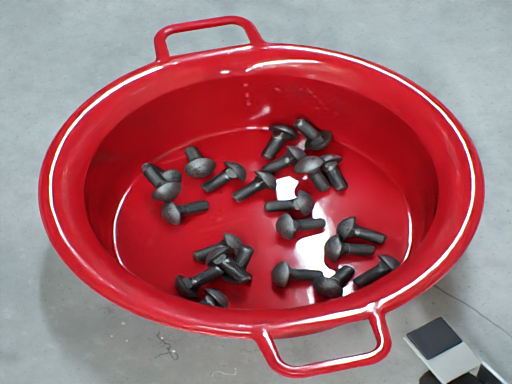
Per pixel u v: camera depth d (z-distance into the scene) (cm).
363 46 121.3
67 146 98.9
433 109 100.6
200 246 105.6
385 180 109.8
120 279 90.7
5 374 98.3
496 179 110.1
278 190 109.4
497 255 104.8
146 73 103.9
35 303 102.6
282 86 107.8
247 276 99.8
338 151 112.1
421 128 100.7
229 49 105.4
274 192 109.2
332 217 107.3
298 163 107.0
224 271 102.0
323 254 104.8
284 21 123.8
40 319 101.6
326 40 121.9
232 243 102.5
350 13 124.4
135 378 97.8
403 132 103.8
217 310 89.2
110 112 102.0
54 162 97.7
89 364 98.7
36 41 122.7
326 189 108.2
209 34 122.8
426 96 101.4
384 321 87.6
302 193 105.8
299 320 87.7
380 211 107.6
